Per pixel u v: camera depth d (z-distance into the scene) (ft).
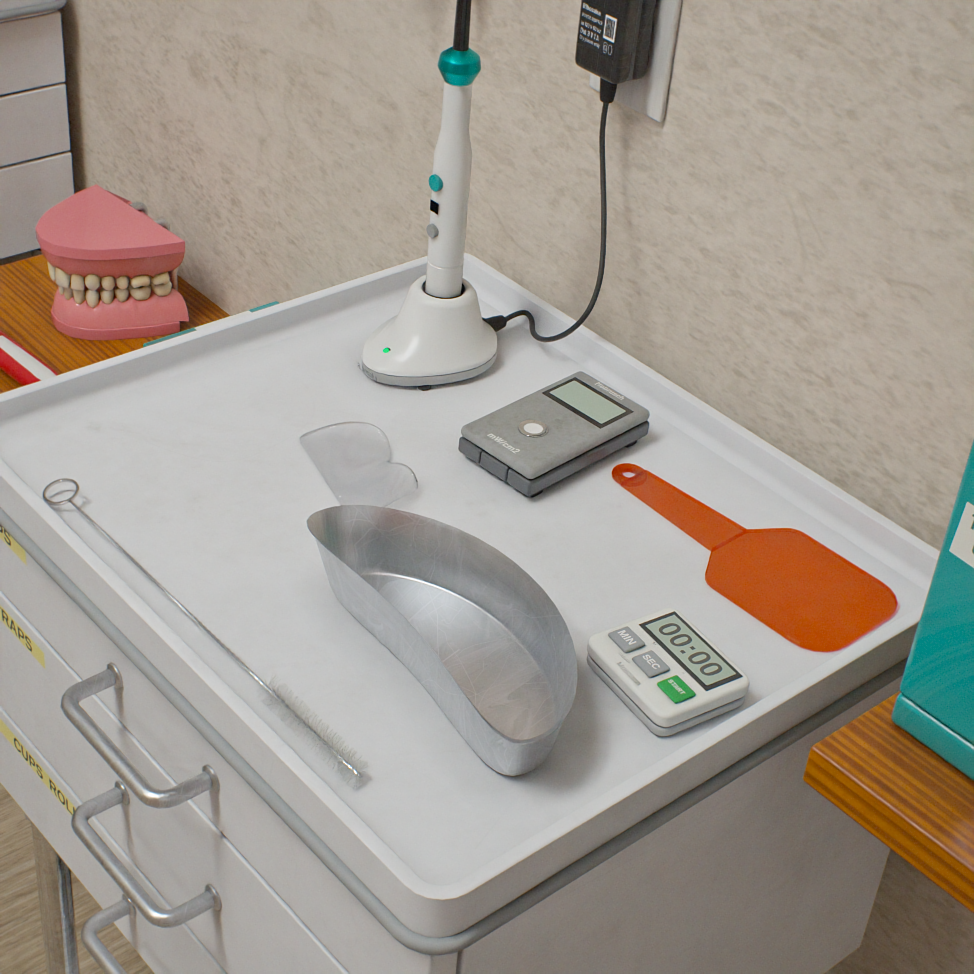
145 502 3.334
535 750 2.736
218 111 5.112
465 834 2.697
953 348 3.297
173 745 3.099
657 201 3.791
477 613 3.129
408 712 2.912
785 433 3.724
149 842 3.364
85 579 3.106
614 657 2.979
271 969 3.092
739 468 3.589
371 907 2.602
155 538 3.245
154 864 3.383
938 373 3.346
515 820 2.730
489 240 4.305
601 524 3.391
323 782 2.675
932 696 2.787
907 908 3.934
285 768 2.712
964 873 2.649
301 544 3.265
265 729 2.760
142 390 3.654
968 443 3.346
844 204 3.386
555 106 3.946
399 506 3.388
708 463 3.596
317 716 2.887
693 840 2.984
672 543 3.359
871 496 3.590
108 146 5.736
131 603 2.987
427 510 3.384
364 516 3.152
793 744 3.061
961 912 3.802
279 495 3.387
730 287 3.705
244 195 5.159
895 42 3.168
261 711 2.887
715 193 3.646
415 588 3.173
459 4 3.375
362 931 2.739
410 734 2.869
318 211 4.872
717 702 2.926
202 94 5.151
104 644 3.196
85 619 3.229
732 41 3.470
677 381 3.937
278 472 3.450
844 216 3.396
